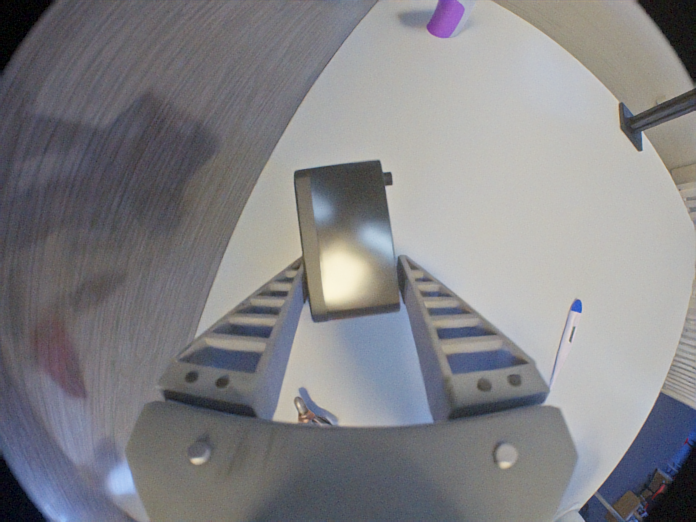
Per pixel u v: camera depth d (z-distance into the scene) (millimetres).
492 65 212
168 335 181
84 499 68
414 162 221
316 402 233
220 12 76
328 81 219
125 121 71
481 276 224
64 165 52
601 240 217
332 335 230
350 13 184
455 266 224
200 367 73
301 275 135
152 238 125
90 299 89
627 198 212
